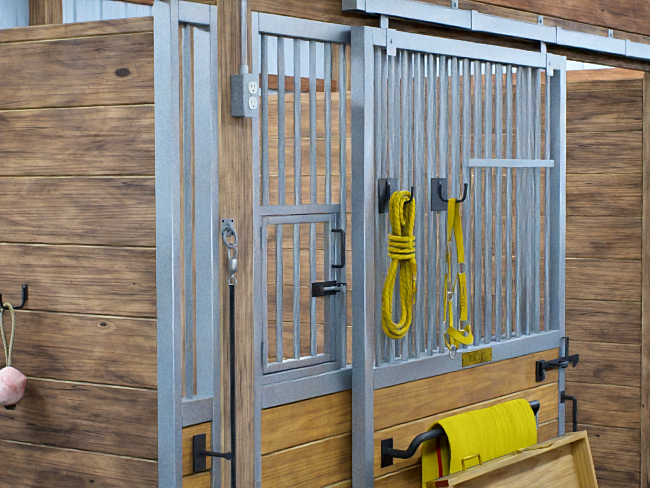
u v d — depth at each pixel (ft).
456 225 14.499
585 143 20.994
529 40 16.342
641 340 20.662
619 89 20.668
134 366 12.493
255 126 12.274
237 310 12.110
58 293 12.966
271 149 24.153
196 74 11.840
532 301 16.757
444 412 14.730
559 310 16.840
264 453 12.543
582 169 21.038
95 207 12.670
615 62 18.564
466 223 15.031
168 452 11.541
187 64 11.615
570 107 21.101
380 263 13.651
